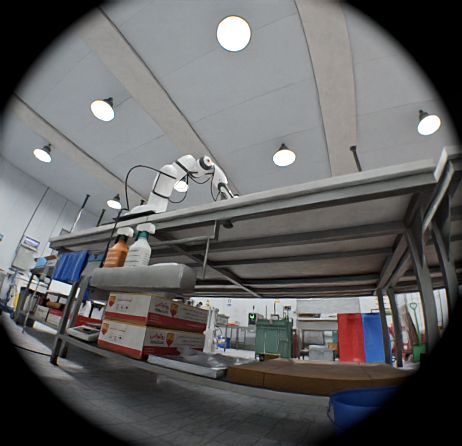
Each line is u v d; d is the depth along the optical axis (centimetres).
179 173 139.9
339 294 184.3
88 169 569.6
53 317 195.2
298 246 105.8
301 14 241.2
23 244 582.5
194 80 347.6
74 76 345.4
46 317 205.5
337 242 97.7
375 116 362.0
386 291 157.9
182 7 252.8
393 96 322.5
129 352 106.3
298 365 105.0
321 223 84.2
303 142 437.8
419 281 64.0
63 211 723.8
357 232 81.7
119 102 393.0
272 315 419.3
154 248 129.6
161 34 286.0
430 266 118.3
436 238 63.6
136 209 110.4
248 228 94.2
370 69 293.5
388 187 57.1
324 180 65.8
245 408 110.1
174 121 415.1
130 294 125.8
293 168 506.6
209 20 266.7
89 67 331.6
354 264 123.8
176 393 125.4
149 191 651.2
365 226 81.2
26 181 620.9
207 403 113.2
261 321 411.3
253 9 249.5
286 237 94.9
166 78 347.4
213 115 404.9
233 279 164.2
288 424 87.2
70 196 723.7
